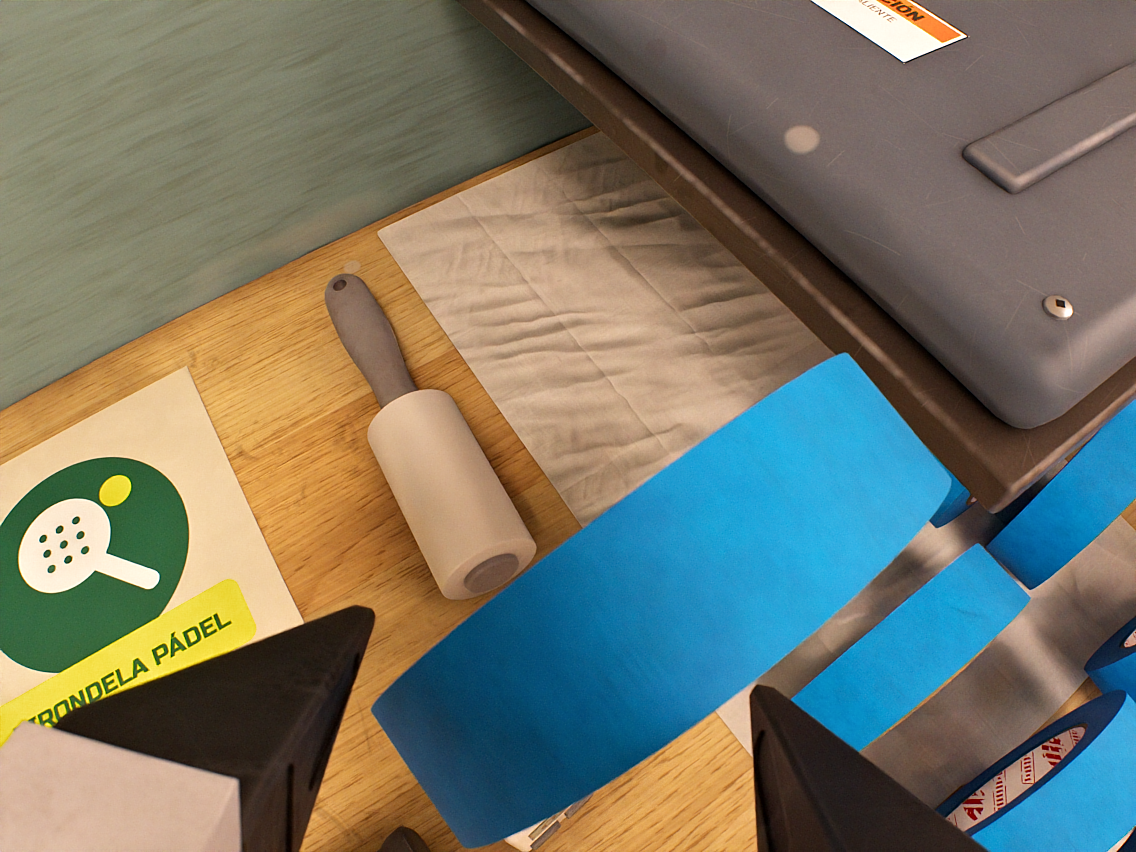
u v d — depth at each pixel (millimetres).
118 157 420
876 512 116
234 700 97
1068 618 395
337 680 111
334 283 483
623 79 328
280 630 406
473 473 398
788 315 504
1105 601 399
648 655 106
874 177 250
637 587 108
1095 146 257
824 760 115
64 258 444
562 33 360
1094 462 320
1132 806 240
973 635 273
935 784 354
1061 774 249
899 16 300
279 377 491
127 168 428
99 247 453
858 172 253
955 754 362
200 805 67
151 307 508
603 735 107
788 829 108
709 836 351
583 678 108
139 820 64
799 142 263
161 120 420
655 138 318
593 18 321
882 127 264
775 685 385
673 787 363
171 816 65
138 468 458
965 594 283
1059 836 242
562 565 110
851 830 97
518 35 367
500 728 114
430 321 510
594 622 108
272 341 506
